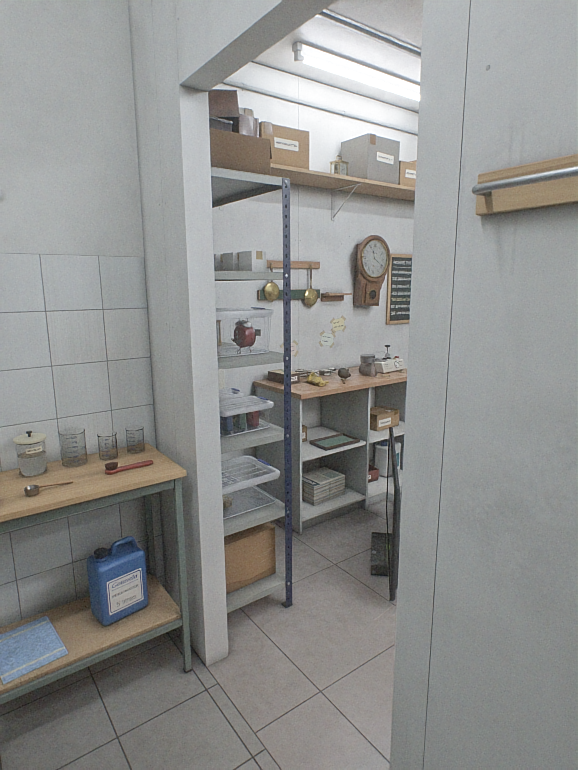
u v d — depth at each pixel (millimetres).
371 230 3550
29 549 1833
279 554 2723
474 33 717
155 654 1988
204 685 1833
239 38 1219
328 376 3269
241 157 1843
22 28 1565
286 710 1722
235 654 1986
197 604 1916
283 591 2393
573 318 655
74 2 1638
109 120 1761
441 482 870
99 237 1806
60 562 1909
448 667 910
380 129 3445
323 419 3504
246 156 1854
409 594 968
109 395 1918
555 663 737
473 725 879
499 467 773
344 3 2226
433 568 909
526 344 712
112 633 1746
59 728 1656
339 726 1658
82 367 1841
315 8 1088
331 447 3021
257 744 1595
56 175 1690
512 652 795
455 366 816
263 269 1997
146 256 1894
